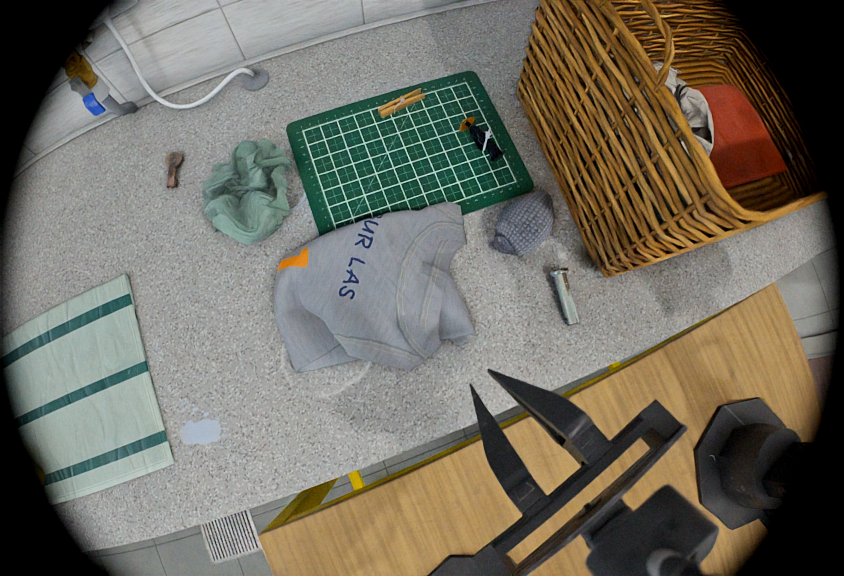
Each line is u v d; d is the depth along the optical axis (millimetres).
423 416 432
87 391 421
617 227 398
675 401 543
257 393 432
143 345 440
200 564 1147
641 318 467
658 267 483
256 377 437
